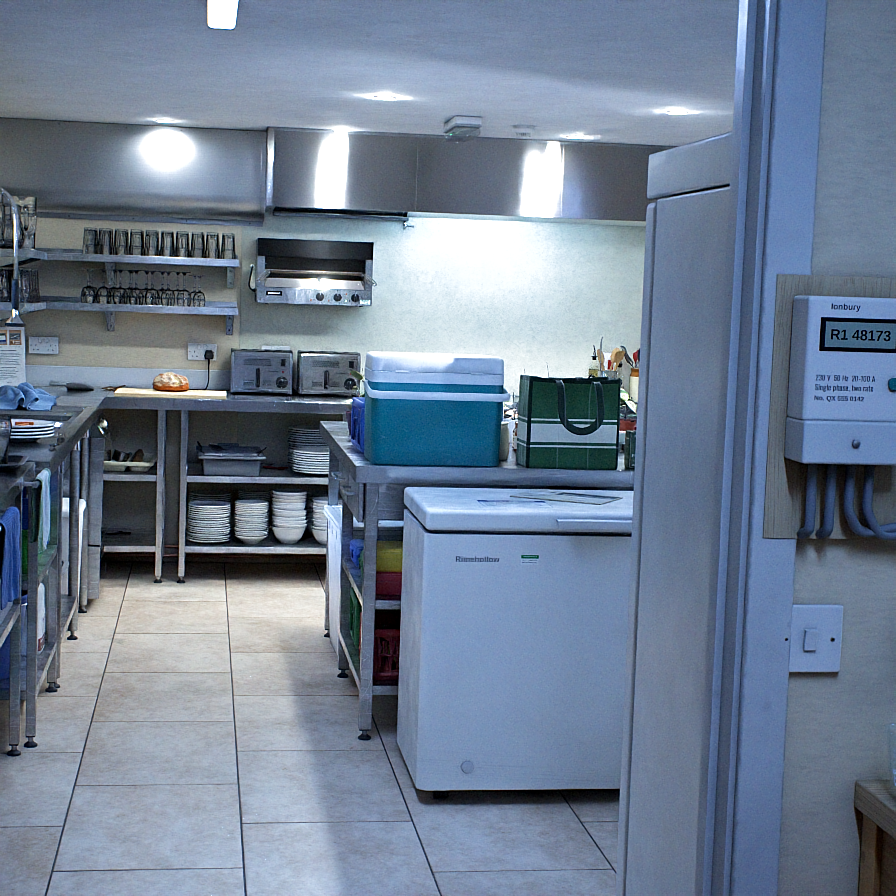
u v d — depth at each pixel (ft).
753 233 6.710
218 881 13.406
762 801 6.868
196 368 28.205
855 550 6.863
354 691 19.813
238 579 27.019
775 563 6.771
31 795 15.457
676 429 8.508
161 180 26.967
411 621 16.103
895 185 6.728
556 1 14.189
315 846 14.310
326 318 28.423
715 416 7.866
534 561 15.408
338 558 21.264
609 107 22.030
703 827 7.084
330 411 26.467
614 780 15.739
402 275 28.533
